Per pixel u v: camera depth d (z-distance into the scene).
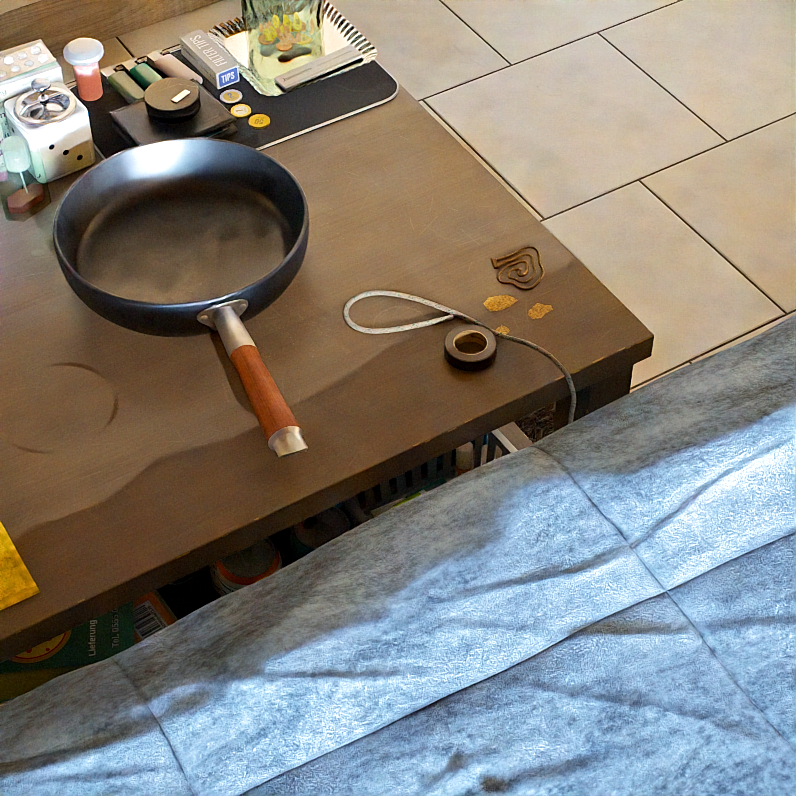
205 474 1.546
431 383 1.621
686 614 1.292
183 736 1.221
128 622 1.736
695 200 2.487
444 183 1.826
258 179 1.775
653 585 1.310
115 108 1.920
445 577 1.318
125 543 1.493
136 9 2.776
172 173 1.795
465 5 2.842
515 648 1.272
